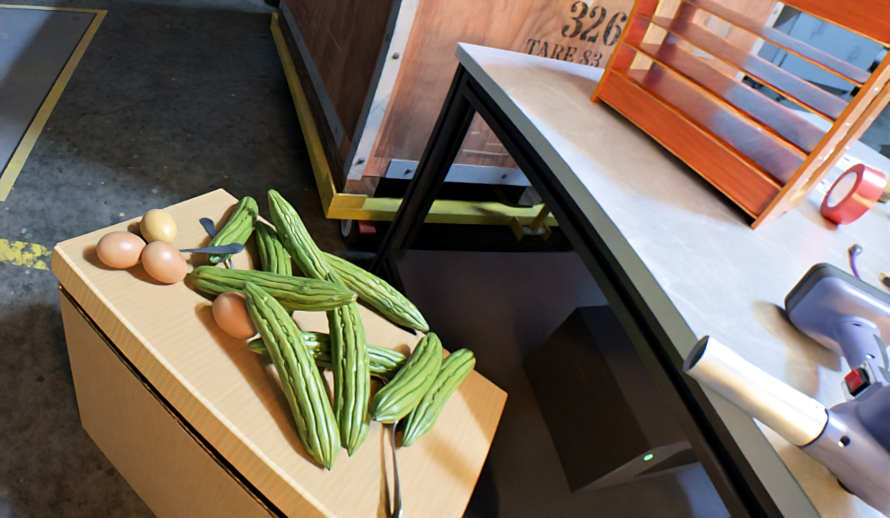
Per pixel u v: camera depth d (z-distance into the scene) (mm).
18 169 1537
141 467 636
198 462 443
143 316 477
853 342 182
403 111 1019
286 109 1931
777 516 158
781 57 2831
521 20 866
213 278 510
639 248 354
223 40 2476
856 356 173
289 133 1787
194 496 502
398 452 360
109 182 1511
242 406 393
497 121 660
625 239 369
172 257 512
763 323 258
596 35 854
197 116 1855
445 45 921
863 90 247
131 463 675
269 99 1992
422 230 1364
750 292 289
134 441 601
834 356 215
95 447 826
